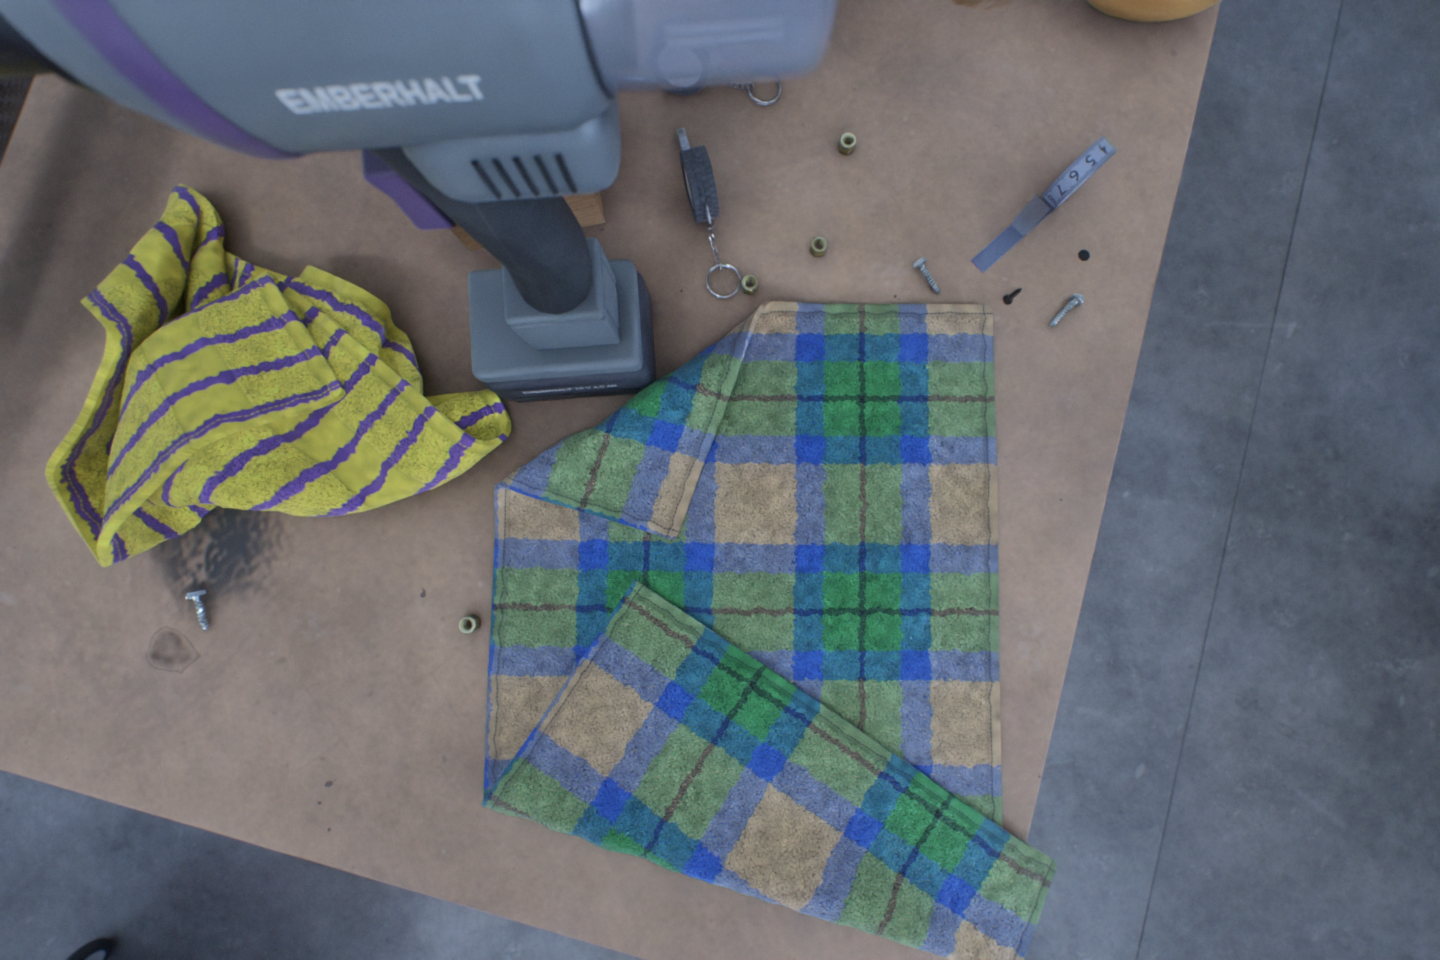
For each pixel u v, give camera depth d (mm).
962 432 321
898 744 309
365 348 295
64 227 336
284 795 312
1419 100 1306
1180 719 1207
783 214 335
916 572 316
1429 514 1237
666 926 306
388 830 310
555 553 317
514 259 189
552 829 298
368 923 1182
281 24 93
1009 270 332
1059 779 1199
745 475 320
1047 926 1178
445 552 321
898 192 336
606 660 310
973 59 342
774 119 339
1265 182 1293
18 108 286
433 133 121
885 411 322
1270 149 1298
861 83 341
